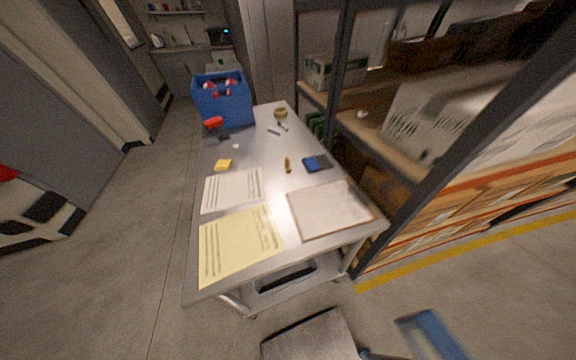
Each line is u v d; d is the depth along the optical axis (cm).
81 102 216.2
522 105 32.8
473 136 39.0
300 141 102.3
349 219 62.6
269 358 96.1
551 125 47.6
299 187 75.8
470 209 91.3
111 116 237.0
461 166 43.8
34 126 167.3
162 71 384.8
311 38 213.1
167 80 397.2
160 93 349.9
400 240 86.1
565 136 55.6
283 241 58.5
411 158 61.8
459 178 54.4
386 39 253.0
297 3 100.2
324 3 76.9
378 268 124.7
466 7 263.5
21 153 153.9
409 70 127.5
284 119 124.2
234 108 108.6
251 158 92.9
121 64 262.1
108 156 227.5
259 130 114.6
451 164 44.1
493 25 126.9
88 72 205.4
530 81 31.4
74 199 176.4
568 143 63.1
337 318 105.4
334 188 73.6
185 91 426.1
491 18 133.4
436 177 48.2
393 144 67.3
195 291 49.9
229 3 261.7
